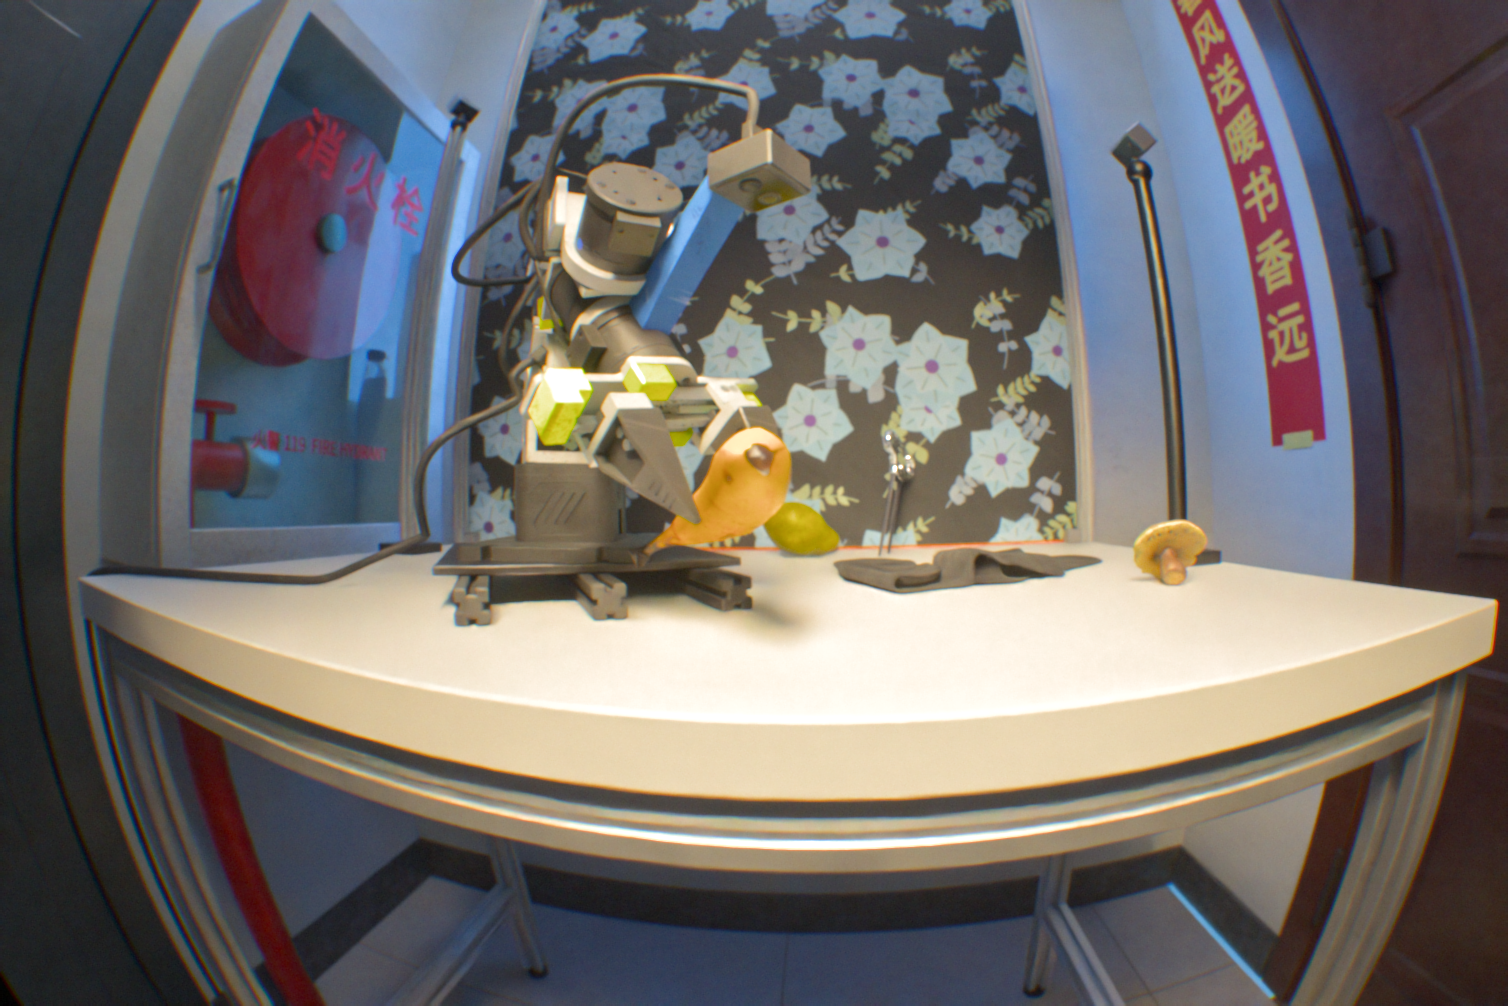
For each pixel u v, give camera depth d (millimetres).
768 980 764
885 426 779
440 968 464
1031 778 169
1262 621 238
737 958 821
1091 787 178
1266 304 785
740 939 878
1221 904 731
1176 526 363
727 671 221
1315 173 604
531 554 354
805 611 347
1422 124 389
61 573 247
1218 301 922
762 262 794
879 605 363
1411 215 452
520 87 816
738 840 179
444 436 357
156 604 183
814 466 776
